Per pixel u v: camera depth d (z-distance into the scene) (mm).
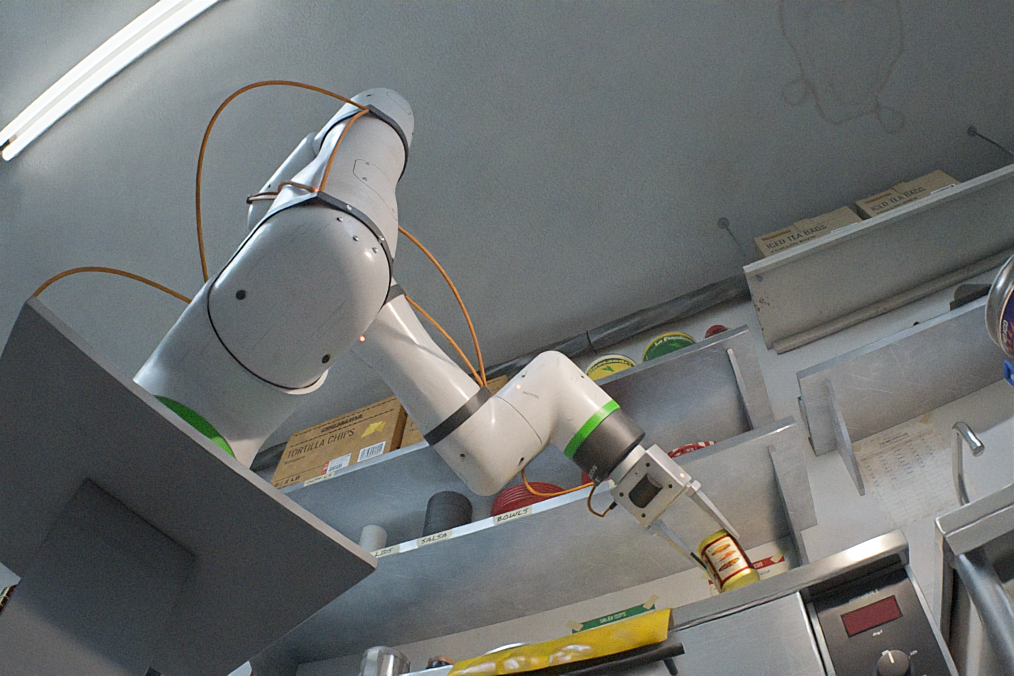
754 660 626
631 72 1960
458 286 2341
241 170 2157
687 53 1918
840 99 1945
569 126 2055
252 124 2079
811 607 674
